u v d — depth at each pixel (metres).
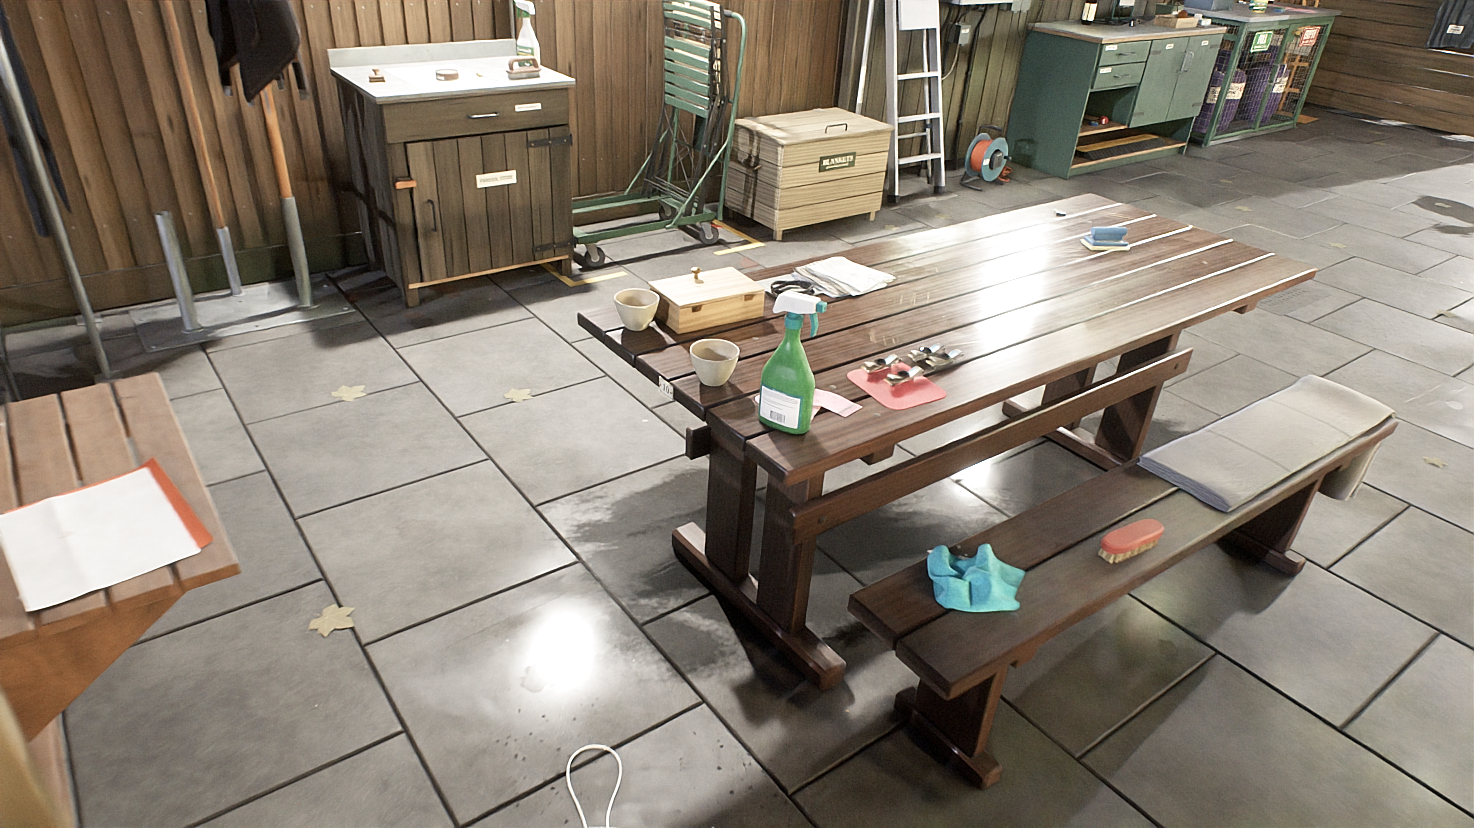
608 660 2.250
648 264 4.448
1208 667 2.337
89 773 1.907
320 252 4.124
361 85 3.532
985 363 2.037
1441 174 6.751
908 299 2.320
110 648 1.397
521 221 3.988
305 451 2.943
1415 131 7.978
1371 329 4.238
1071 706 2.202
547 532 2.660
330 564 2.493
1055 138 6.084
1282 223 5.538
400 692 2.130
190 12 3.458
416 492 2.790
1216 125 7.035
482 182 3.803
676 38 4.511
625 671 2.222
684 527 2.606
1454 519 2.958
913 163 5.967
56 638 1.342
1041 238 2.771
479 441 3.047
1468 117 7.703
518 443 3.049
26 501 1.480
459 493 2.797
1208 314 2.375
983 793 1.979
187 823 1.823
